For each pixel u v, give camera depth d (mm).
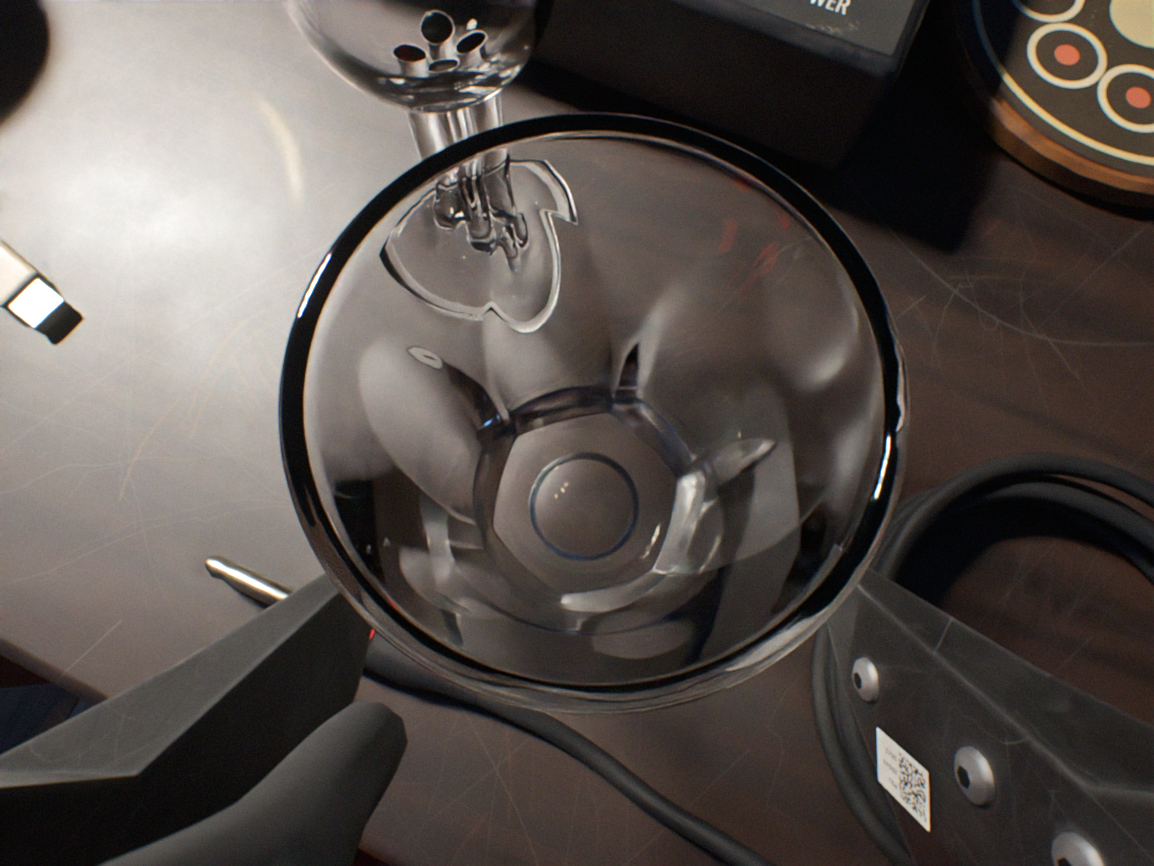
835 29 192
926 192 239
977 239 234
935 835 91
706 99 226
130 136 248
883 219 236
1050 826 71
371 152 245
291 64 254
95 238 238
